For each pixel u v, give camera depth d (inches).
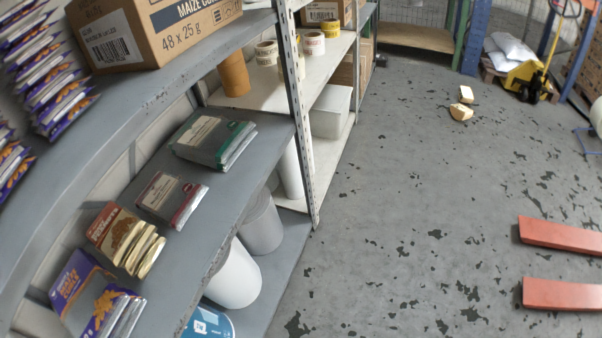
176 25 14.46
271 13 20.33
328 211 55.44
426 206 53.27
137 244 17.78
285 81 28.54
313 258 48.40
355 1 48.47
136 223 17.84
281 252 45.79
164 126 31.94
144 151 29.42
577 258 35.96
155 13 12.50
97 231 17.52
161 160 29.72
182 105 34.29
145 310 16.98
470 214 50.12
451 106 72.46
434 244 46.97
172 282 18.85
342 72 71.85
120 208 19.24
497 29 142.07
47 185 8.15
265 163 27.37
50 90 9.61
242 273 33.65
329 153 61.74
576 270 34.28
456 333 34.28
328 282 44.76
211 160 28.12
